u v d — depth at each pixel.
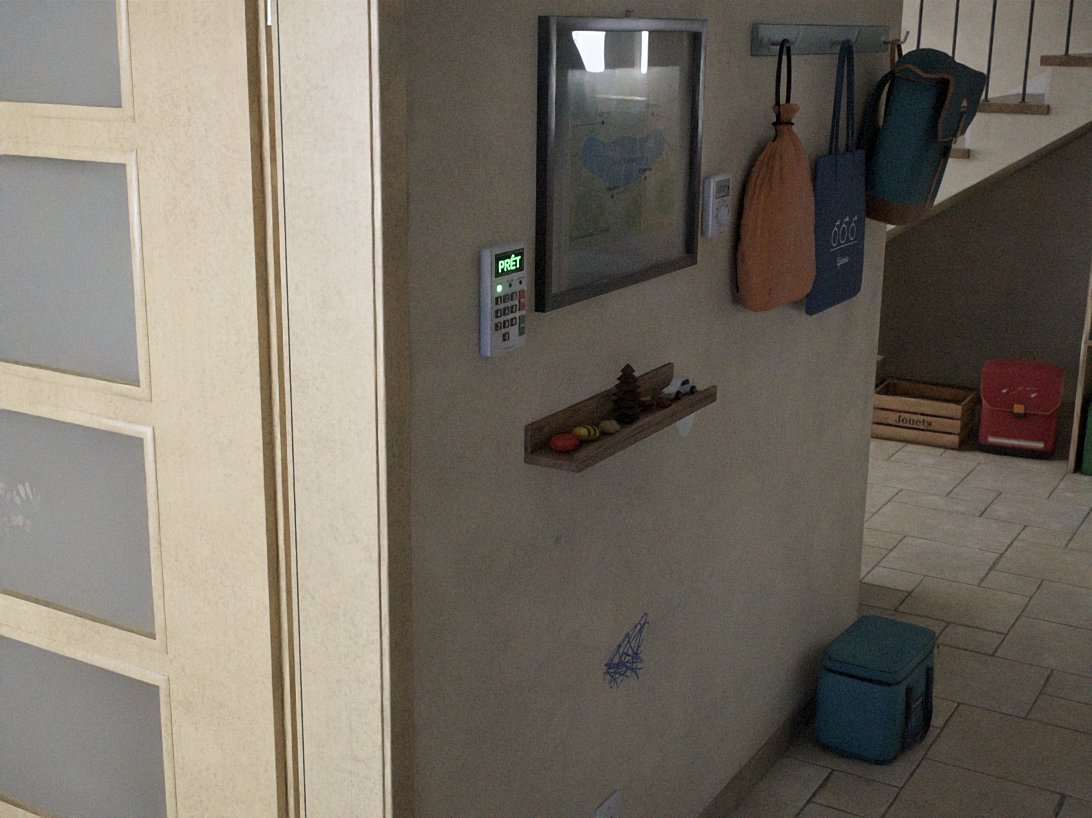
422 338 1.947
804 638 3.600
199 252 1.971
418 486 1.990
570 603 2.446
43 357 2.207
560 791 2.517
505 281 2.069
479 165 2.007
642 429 2.360
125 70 1.960
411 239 1.891
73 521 2.257
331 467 1.934
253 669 2.098
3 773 2.502
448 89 1.915
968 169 5.739
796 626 3.530
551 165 2.141
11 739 2.468
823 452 3.518
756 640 3.291
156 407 2.082
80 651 2.289
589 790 2.621
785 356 3.187
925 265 6.890
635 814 2.823
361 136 1.787
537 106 2.117
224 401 2.009
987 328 6.805
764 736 3.439
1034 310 6.675
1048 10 6.358
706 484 2.896
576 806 2.583
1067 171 6.466
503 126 2.046
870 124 3.379
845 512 3.748
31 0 2.051
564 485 2.365
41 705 2.403
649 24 2.349
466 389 2.062
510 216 2.098
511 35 2.030
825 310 3.378
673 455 2.733
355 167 1.802
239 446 2.013
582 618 2.494
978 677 3.992
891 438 6.265
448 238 1.966
